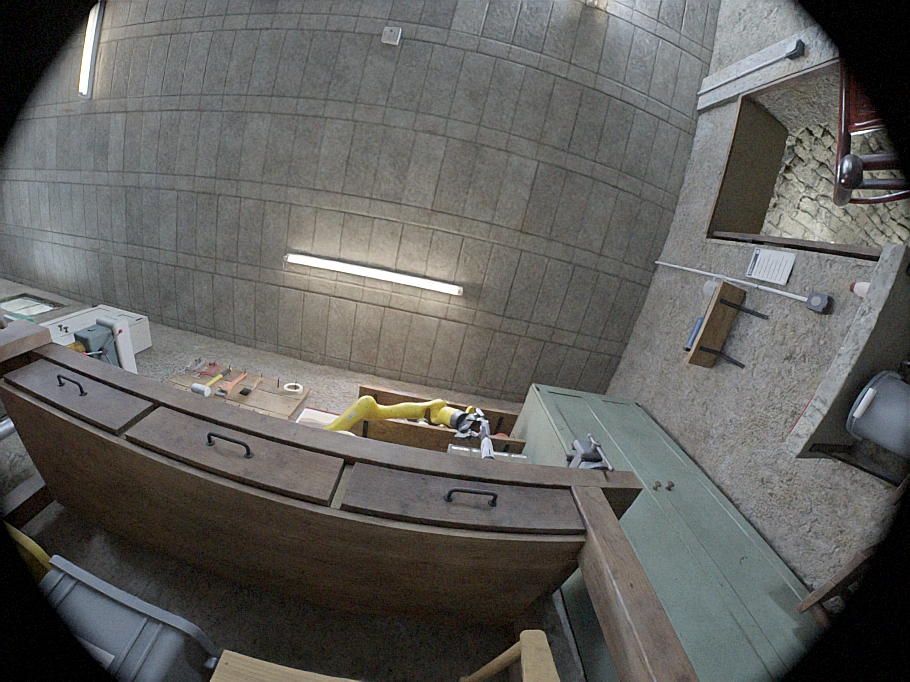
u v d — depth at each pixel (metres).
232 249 1.867
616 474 0.732
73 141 1.455
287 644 0.600
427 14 1.369
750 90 1.105
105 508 0.554
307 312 2.044
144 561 0.637
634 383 1.975
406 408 1.227
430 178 1.751
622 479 0.715
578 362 2.208
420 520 0.530
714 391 1.312
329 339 2.119
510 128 1.641
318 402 1.748
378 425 1.472
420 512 0.539
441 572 0.575
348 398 1.872
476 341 2.136
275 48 1.401
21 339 0.494
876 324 0.455
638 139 1.638
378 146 1.672
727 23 1.204
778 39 0.896
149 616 0.254
